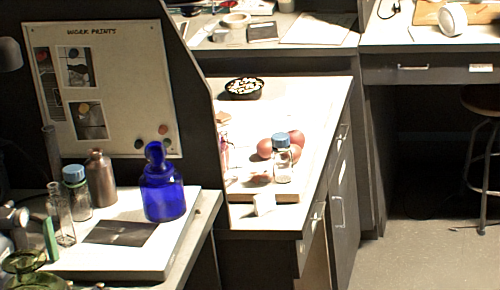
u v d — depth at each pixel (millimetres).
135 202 3081
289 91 4027
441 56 4092
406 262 4421
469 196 4812
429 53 4093
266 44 4152
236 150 3572
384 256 4468
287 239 3256
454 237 4549
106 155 3193
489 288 4234
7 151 3240
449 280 4297
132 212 3036
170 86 3066
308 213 3323
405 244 4531
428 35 4117
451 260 4411
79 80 3098
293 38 4170
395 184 4942
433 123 4994
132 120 3135
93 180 3030
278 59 4158
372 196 4427
